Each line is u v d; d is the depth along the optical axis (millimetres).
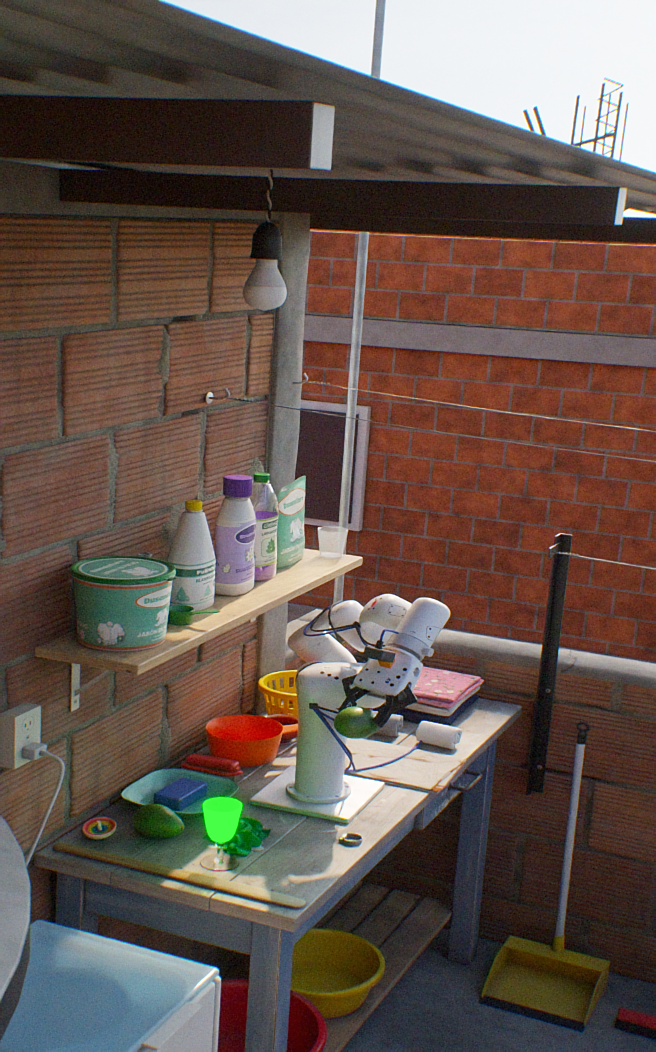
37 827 2610
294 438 3226
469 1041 3300
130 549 2711
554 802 3562
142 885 2516
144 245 2565
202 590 2719
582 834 3565
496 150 1628
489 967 3613
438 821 3714
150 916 2587
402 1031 3325
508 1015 3410
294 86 1164
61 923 2667
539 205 2006
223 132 1154
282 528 3045
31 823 2584
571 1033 3352
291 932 2510
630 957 3588
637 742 3432
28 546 2415
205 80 1181
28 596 2447
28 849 2608
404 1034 3314
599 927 3601
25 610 2447
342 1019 3113
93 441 2533
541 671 3450
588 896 3589
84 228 2394
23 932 902
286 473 3228
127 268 2527
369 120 1457
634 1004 3485
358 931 3478
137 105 1179
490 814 3644
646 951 3562
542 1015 3412
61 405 2434
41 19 968
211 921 2534
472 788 3480
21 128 1229
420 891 3788
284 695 3177
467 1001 3459
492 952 3684
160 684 2931
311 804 2827
